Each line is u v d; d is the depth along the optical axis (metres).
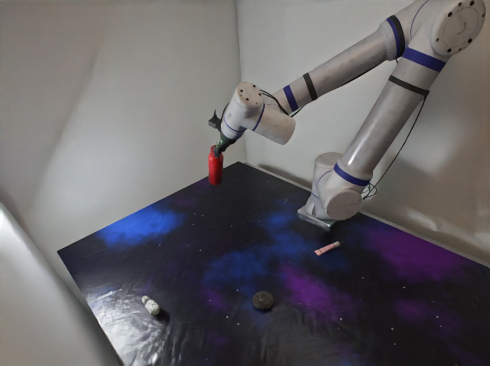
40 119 1.327
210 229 1.488
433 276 1.133
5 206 1.398
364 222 1.415
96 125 1.495
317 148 1.761
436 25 0.775
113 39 1.367
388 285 1.121
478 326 0.963
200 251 1.370
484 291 1.061
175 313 1.118
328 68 1.004
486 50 1.003
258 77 1.828
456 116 1.162
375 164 1.078
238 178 1.856
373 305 1.061
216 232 1.465
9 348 0.422
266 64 1.731
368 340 0.963
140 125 1.646
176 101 1.721
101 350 1.391
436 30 0.780
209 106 1.887
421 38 0.831
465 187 1.266
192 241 1.430
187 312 1.116
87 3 1.244
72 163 1.505
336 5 1.285
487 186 1.203
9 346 0.426
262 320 1.058
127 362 0.986
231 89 1.937
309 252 1.296
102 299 1.206
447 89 1.139
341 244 1.315
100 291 1.241
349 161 1.095
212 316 1.092
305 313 1.063
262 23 1.611
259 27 1.638
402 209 1.543
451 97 1.143
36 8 1.149
